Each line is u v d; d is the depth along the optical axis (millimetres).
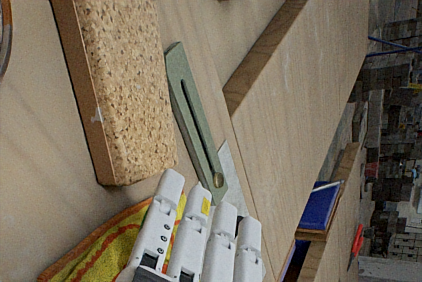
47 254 217
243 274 193
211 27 404
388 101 7121
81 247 232
